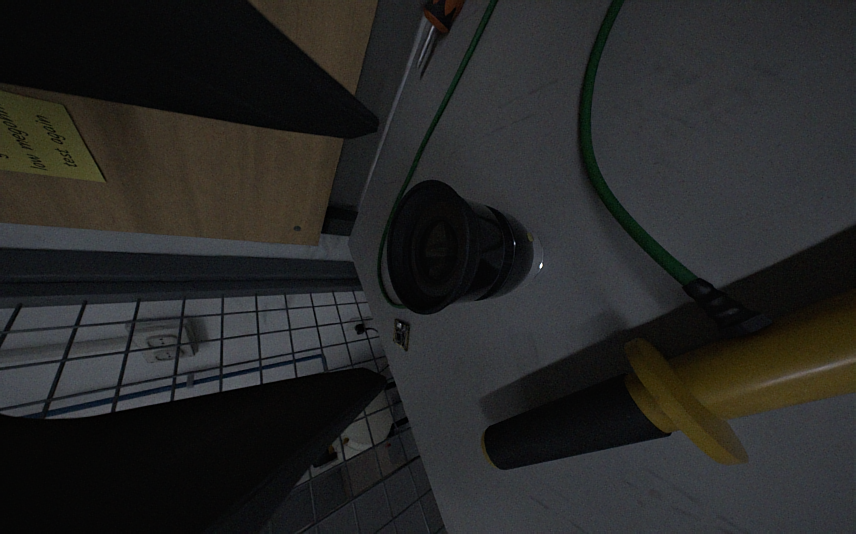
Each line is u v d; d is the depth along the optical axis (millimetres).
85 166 236
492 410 210
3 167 216
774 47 96
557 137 162
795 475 94
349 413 61
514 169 187
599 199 144
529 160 178
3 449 51
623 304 136
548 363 170
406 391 322
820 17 88
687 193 115
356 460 2656
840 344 69
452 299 102
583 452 124
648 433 102
